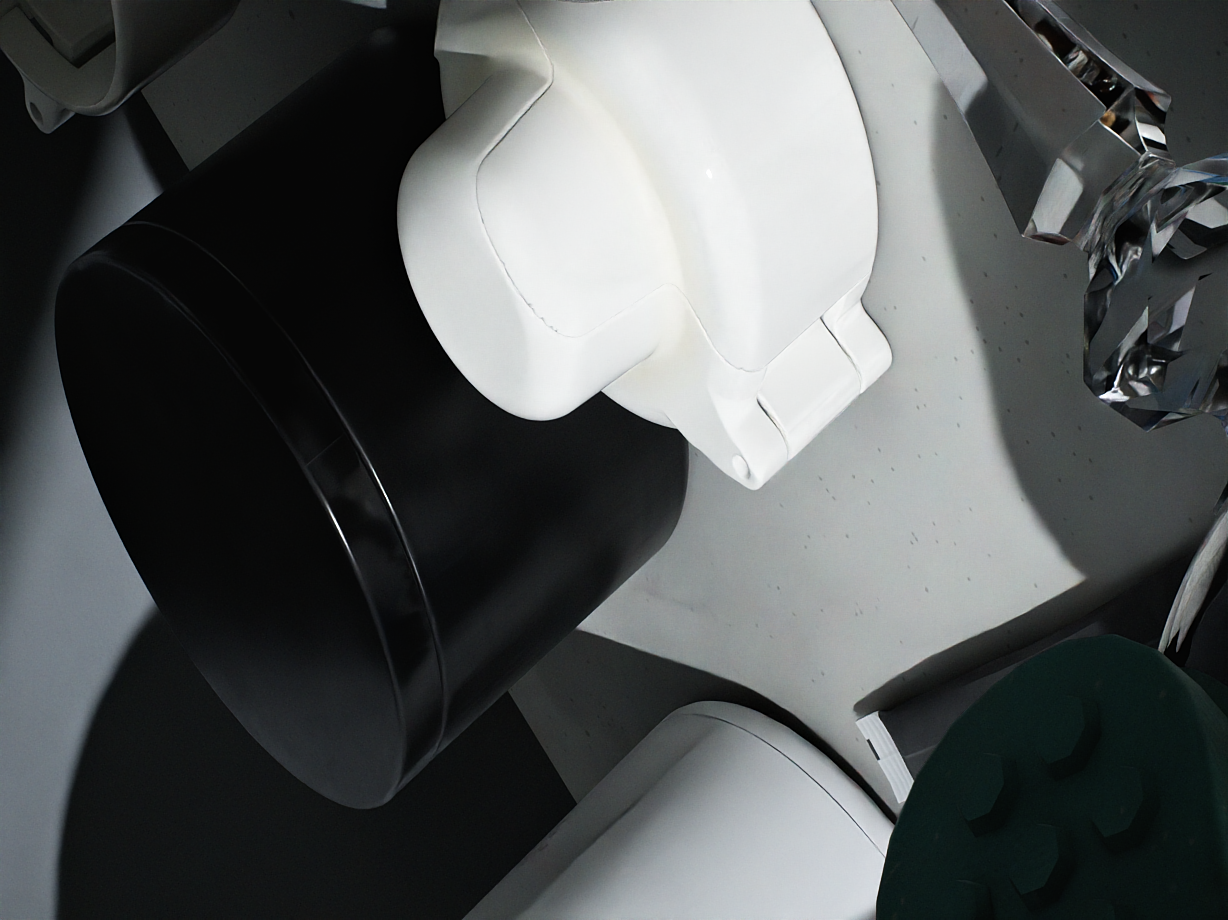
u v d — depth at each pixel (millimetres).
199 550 473
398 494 434
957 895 128
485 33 405
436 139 396
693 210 387
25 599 600
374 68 464
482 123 394
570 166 390
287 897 605
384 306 438
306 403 430
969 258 394
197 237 444
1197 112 348
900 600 445
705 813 473
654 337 402
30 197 618
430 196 395
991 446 409
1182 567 382
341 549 431
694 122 383
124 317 452
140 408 464
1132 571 398
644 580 502
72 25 476
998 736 131
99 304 457
